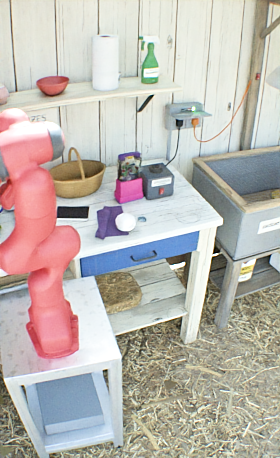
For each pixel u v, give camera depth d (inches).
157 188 72.67
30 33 62.64
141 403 78.01
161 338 91.47
